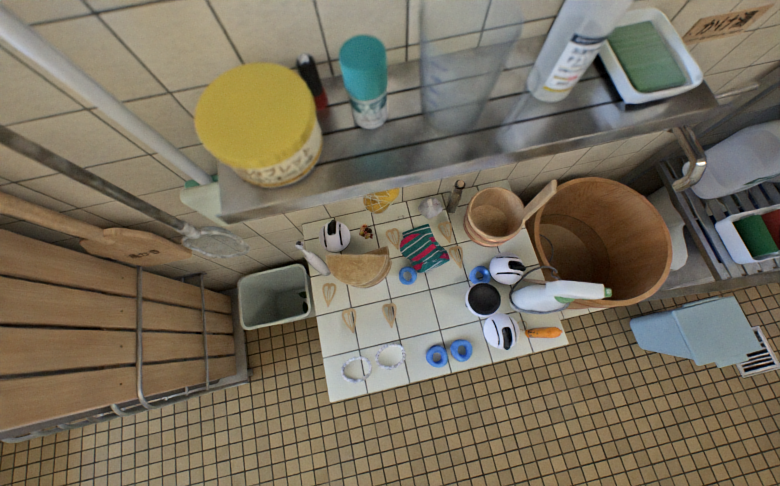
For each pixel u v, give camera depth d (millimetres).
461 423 1168
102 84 359
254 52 364
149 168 509
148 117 415
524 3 383
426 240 805
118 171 499
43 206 539
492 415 1174
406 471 1128
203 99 327
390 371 740
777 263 844
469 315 772
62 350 557
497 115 394
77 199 542
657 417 1160
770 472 1105
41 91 350
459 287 792
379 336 763
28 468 1156
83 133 416
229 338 1184
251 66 338
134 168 501
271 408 1196
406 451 1146
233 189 372
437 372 738
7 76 328
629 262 977
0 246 495
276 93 327
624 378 1200
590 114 391
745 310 1261
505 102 399
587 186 937
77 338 589
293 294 1313
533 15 402
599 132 370
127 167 495
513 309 768
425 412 1182
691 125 825
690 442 1136
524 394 1191
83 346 598
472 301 726
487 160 370
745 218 822
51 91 353
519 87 405
